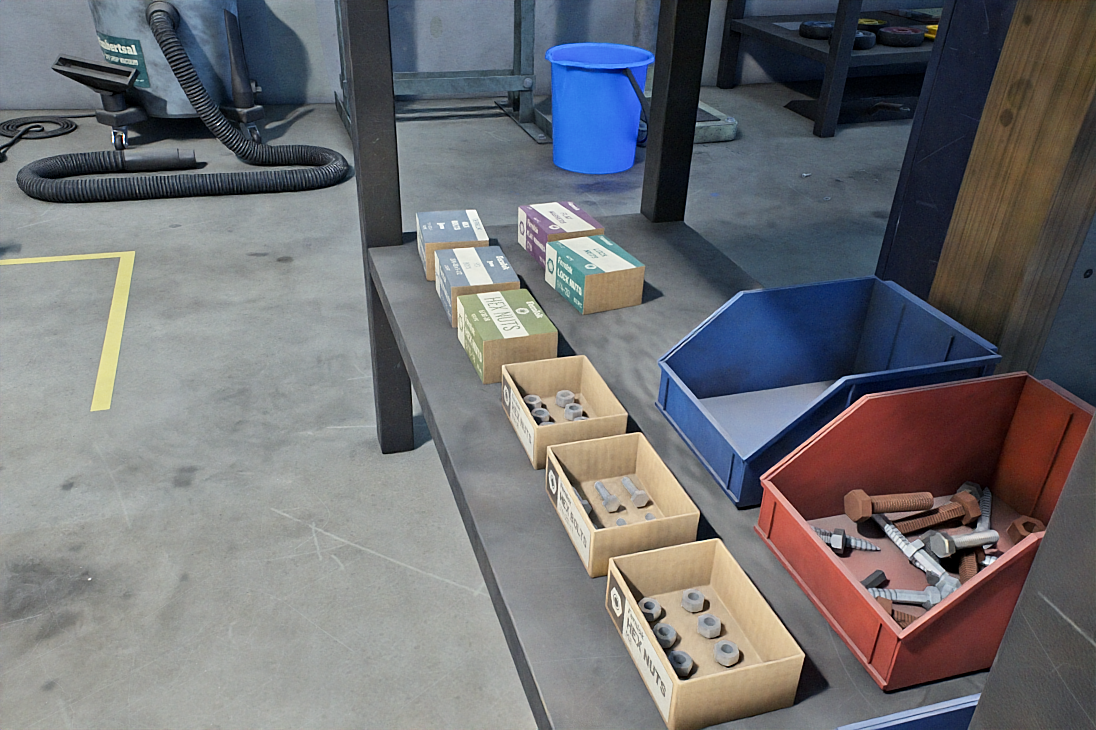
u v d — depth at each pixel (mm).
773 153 2505
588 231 1021
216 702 871
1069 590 144
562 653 538
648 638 504
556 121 2308
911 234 1315
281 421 1289
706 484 686
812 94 3106
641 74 2233
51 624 953
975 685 530
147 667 906
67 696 876
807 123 2781
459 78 2570
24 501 1123
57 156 2128
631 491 660
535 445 685
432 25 2815
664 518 586
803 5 3148
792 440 638
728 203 2146
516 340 792
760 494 656
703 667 530
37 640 934
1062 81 655
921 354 729
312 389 1367
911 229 1314
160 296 1625
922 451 641
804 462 612
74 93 2629
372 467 1200
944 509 632
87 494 1137
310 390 1364
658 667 494
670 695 483
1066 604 145
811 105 2808
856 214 2096
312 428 1276
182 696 877
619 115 2246
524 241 1079
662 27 1076
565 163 2334
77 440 1236
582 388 788
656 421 761
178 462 1199
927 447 640
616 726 496
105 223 1912
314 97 2817
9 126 2444
